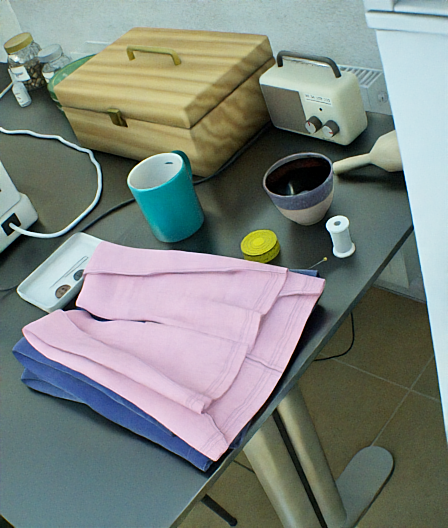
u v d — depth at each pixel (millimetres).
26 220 1129
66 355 815
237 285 837
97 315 907
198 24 1582
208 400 732
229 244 963
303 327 799
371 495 1397
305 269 884
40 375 848
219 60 1083
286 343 792
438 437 1461
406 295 1763
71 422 821
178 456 742
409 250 1531
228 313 811
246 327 800
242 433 727
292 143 1089
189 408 728
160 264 892
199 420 723
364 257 867
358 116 1021
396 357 1648
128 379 774
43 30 2019
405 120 519
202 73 1068
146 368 770
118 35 1804
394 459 1459
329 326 806
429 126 508
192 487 708
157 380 752
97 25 1832
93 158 1234
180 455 730
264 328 802
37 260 1076
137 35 1262
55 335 848
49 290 1010
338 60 1390
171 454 746
